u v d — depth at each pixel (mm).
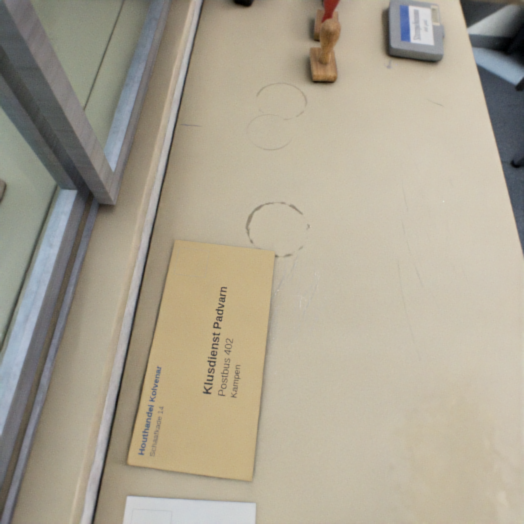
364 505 334
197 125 509
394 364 386
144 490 335
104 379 337
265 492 336
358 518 330
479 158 498
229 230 444
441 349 393
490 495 339
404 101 537
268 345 391
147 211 429
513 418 367
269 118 517
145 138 444
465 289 421
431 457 351
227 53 569
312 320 403
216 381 370
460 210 464
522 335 401
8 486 297
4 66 252
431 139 510
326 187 473
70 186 369
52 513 291
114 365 359
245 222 449
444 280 425
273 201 462
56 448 309
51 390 328
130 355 383
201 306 401
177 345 384
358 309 409
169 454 343
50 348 337
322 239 442
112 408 361
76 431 315
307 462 347
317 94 538
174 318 395
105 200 388
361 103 533
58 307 358
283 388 374
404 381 379
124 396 367
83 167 339
